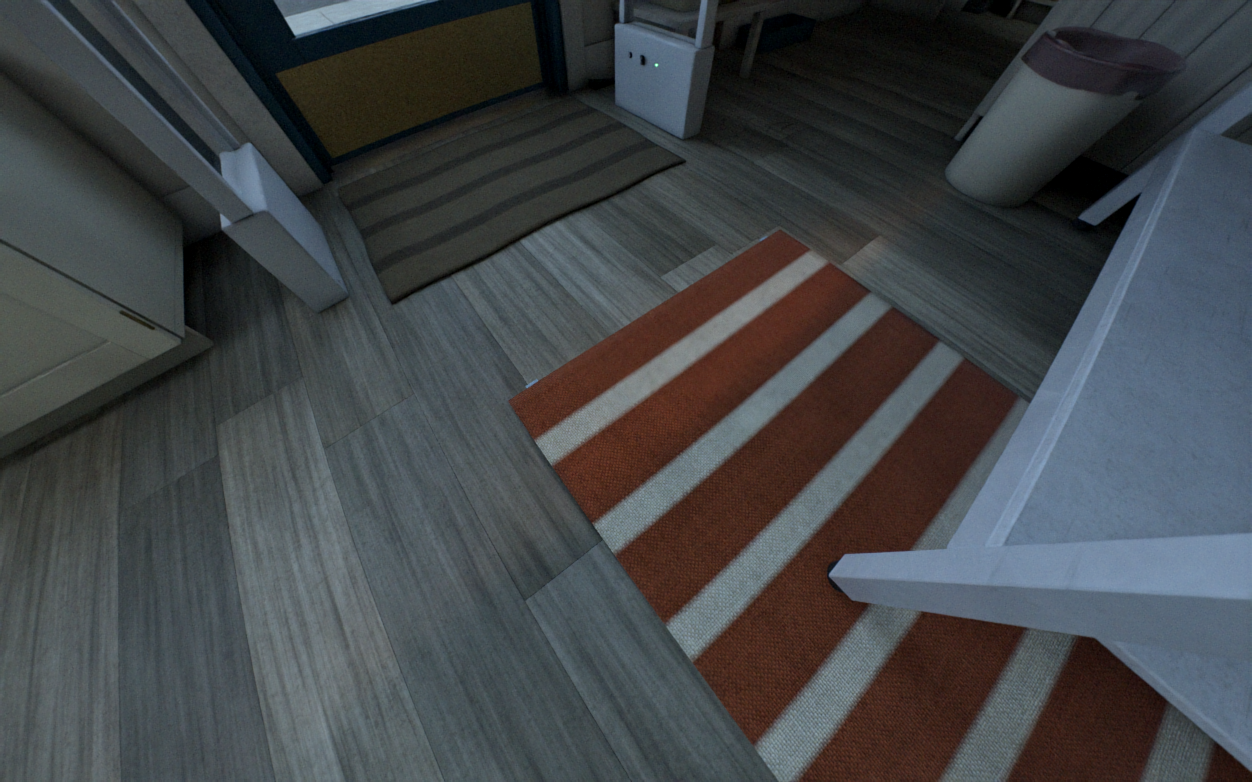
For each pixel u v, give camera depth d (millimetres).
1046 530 242
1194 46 593
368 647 407
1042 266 700
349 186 925
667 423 542
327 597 436
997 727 342
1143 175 644
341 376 612
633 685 384
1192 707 186
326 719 371
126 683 386
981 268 700
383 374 610
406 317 675
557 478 510
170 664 397
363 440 548
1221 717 182
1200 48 589
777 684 373
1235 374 301
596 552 459
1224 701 185
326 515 490
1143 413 285
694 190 853
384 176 940
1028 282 677
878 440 515
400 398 585
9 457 549
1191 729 328
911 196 832
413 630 417
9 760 347
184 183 762
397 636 413
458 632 415
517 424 554
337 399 588
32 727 363
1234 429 273
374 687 387
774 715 359
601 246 755
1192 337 325
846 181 867
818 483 488
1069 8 685
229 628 417
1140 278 370
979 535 264
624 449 522
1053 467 265
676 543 455
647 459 514
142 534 479
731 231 770
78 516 494
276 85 791
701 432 534
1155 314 342
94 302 473
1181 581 138
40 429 559
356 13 2041
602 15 1072
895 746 340
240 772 346
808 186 856
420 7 852
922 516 458
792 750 343
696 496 486
